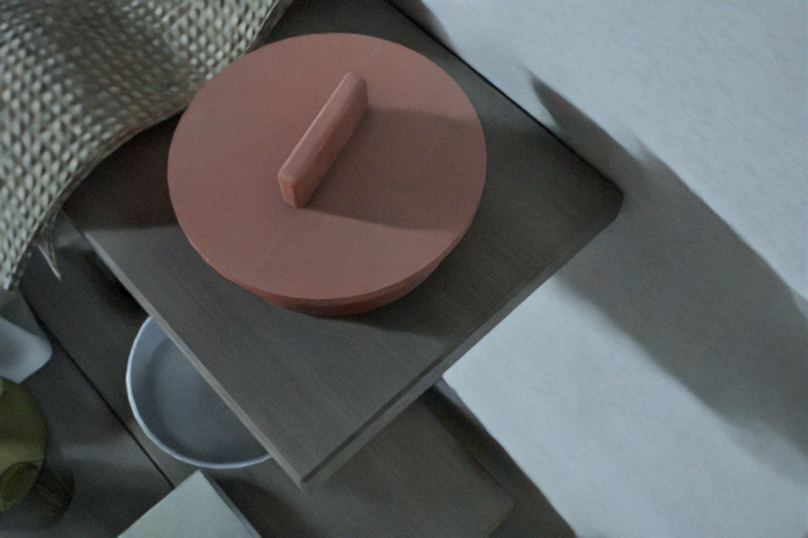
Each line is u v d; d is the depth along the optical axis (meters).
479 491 0.865
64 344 0.937
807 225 0.336
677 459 0.563
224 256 0.353
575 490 0.768
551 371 0.634
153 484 0.868
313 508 0.857
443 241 0.356
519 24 0.397
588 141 0.414
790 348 0.394
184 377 0.902
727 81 0.321
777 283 0.372
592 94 0.388
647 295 0.462
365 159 0.375
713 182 0.363
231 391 0.368
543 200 0.413
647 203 0.409
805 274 0.355
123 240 0.402
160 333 0.877
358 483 0.869
